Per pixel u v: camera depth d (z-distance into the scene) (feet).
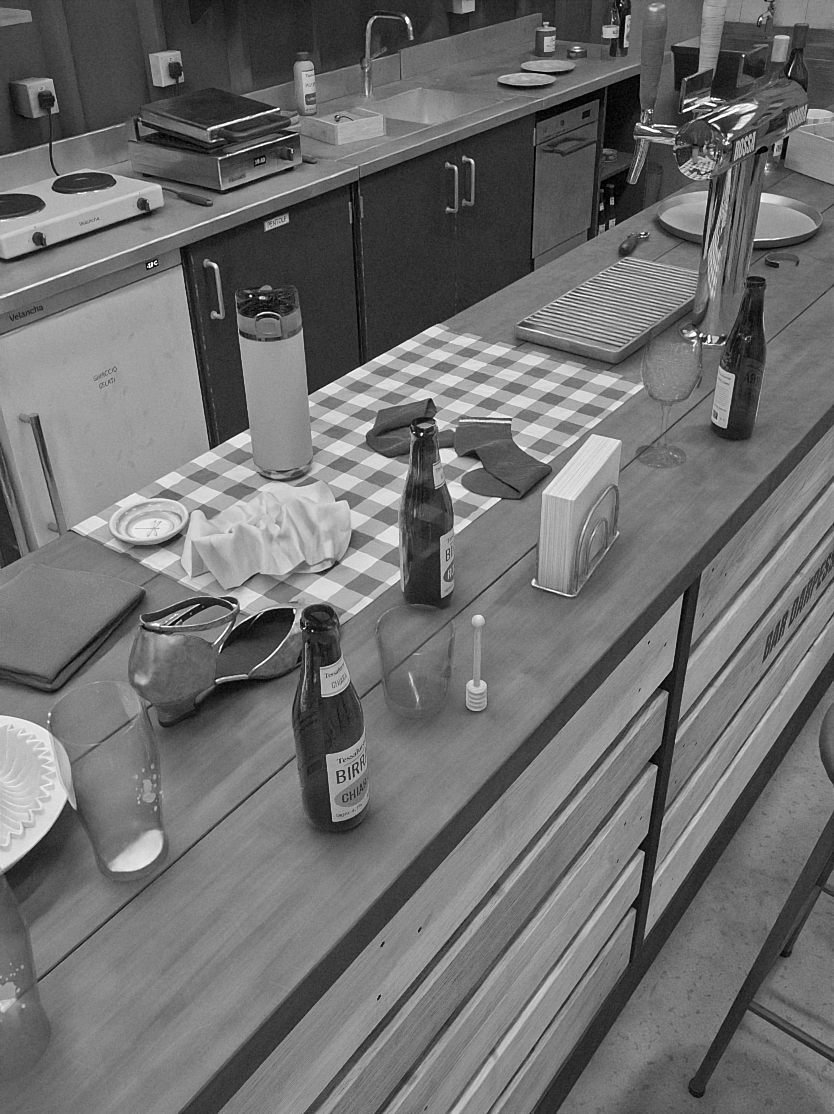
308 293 10.189
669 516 4.383
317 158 10.292
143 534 4.301
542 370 5.539
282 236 9.654
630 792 4.930
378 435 4.960
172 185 9.651
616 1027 6.060
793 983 6.260
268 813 3.129
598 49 14.553
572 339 5.827
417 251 11.333
